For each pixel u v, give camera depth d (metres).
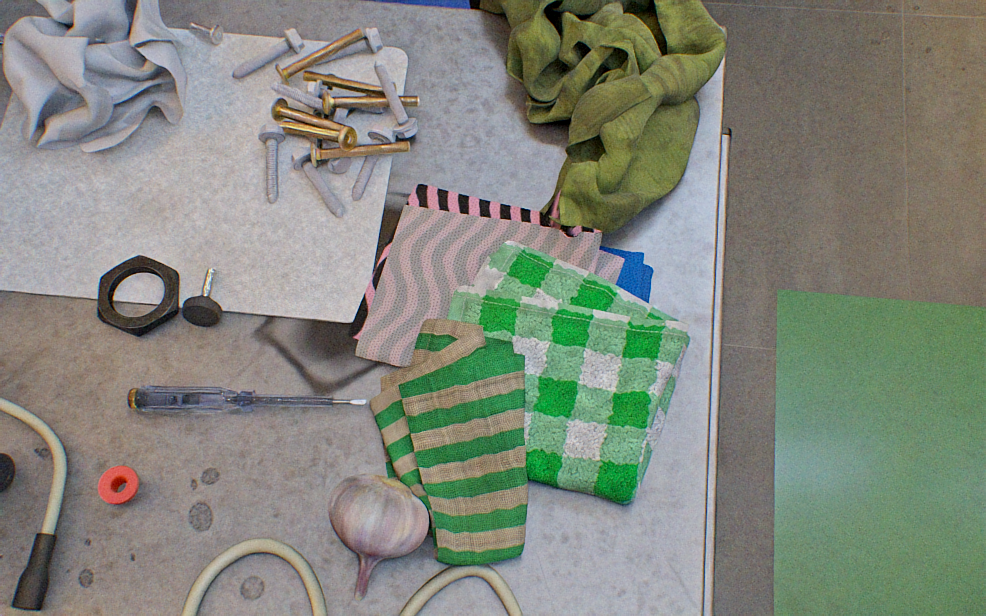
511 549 0.656
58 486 0.680
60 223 0.764
